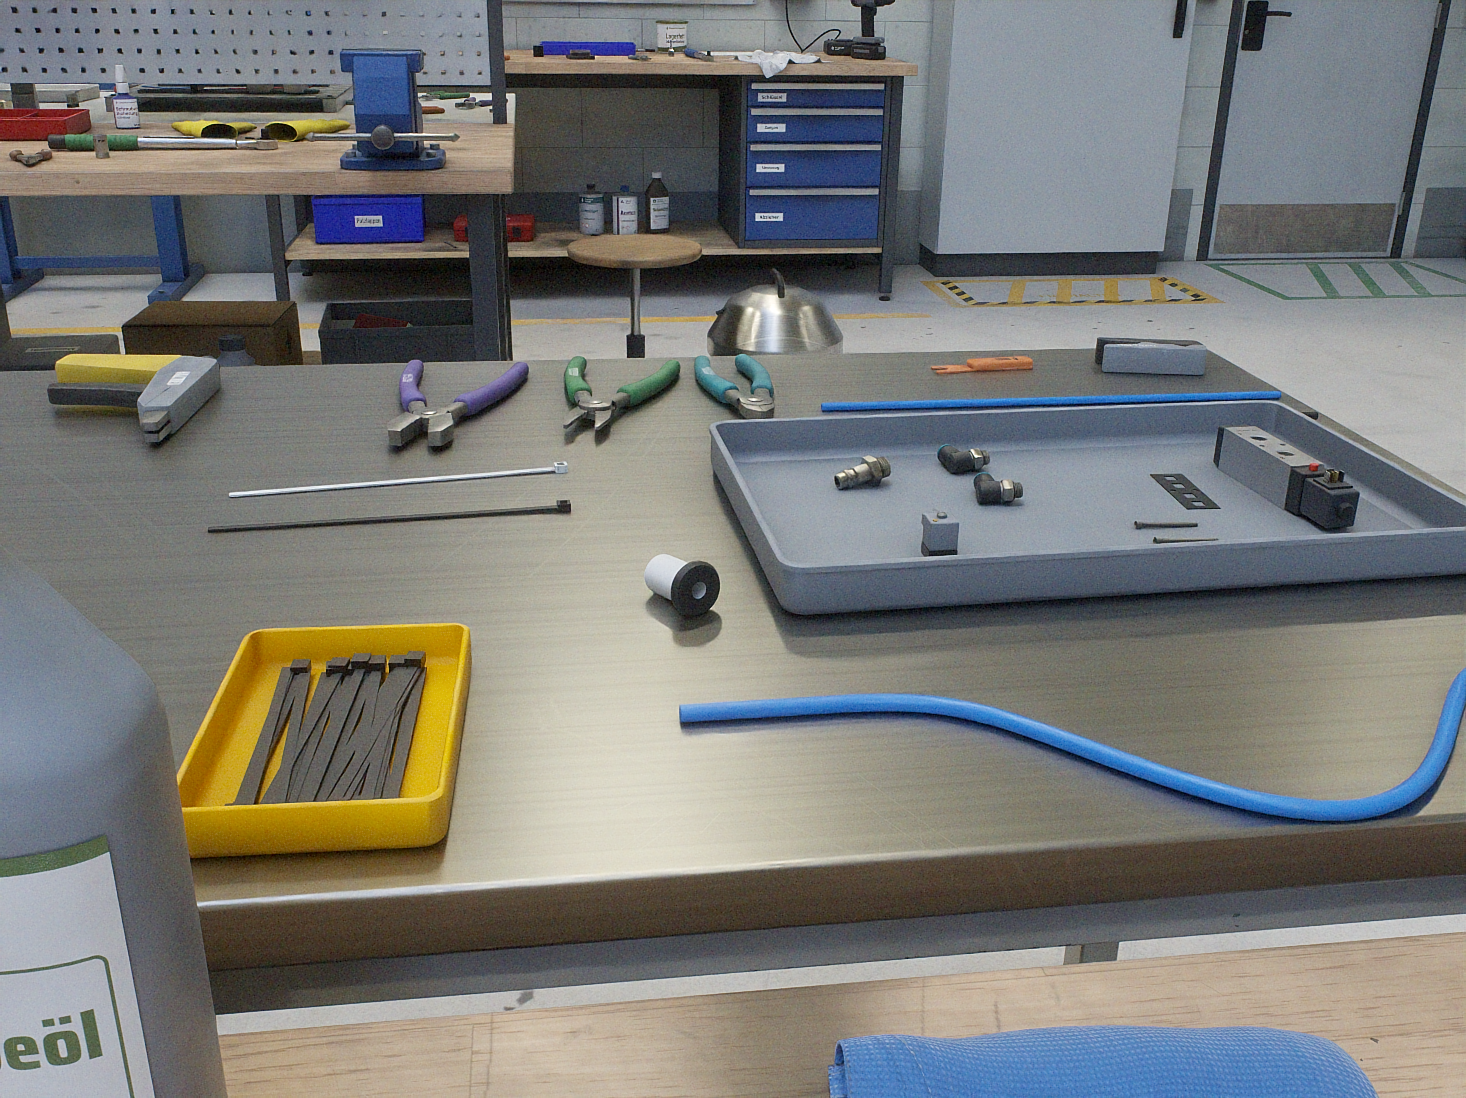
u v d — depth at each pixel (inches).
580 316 203.46
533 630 27.09
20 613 11.95
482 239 96.20
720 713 23.81
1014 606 28.45
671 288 221.99
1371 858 21.65
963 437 37.06
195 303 140.75
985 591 28.19
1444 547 29.73
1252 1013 18.57
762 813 21.36
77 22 111.39
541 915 19.91
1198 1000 18.79
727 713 23.83
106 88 199.77
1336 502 31.71
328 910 19.38
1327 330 202.50
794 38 219.18
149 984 12.91
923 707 24.16
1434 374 180.97
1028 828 21.10
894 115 205.41
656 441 37.94
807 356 46.46
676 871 20.00
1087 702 24.76
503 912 19.80
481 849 20.38
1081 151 227.35
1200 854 21.15
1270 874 21.49
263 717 23.59
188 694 24.53
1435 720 24.35
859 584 27.63
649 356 183.30
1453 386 175.80
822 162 206.68
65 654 12.15
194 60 113.62
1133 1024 18.34
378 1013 68.24
